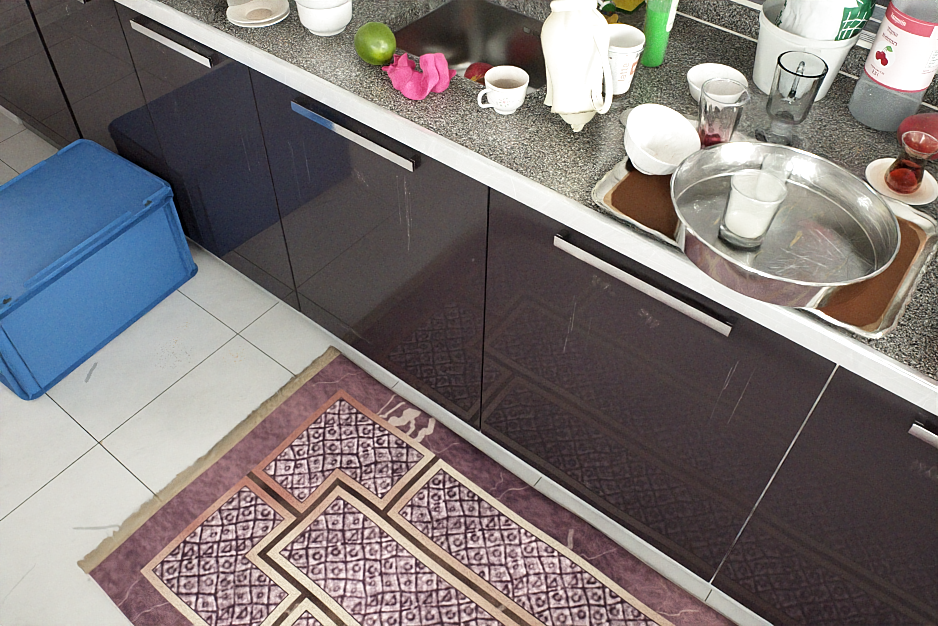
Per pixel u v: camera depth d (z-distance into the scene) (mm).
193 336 2142
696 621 1635
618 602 1662
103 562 1701
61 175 2100
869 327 993
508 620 1634
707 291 1075
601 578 1697
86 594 1657
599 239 1148
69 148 2177
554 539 1757
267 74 1436
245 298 2239
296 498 1815
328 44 1443
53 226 1963
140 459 1883
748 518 1411
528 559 1725
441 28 1656
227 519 1777
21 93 2442
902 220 1132
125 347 2113
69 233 1947
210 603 1646
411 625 1624
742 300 1044
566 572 1706
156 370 2063
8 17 2148
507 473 1868
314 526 1770
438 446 1915
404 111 1301
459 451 1907
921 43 1164
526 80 1275
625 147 1163
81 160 2144
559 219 1176
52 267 1865
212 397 2008
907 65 1195
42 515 1778
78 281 1952
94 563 1699
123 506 1799
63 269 1898
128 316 2150
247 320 2184
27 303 1851
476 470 1872
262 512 1790
